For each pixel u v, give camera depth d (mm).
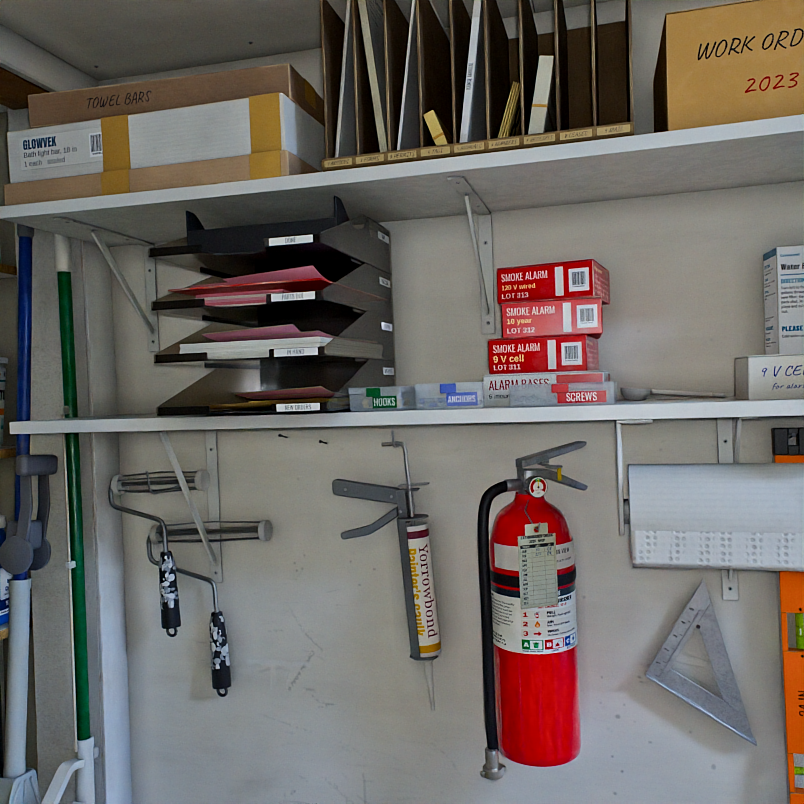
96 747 1449
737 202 1215
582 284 1116
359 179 1089
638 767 1279
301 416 1123
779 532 973
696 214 1231
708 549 994
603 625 1286
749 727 1215
